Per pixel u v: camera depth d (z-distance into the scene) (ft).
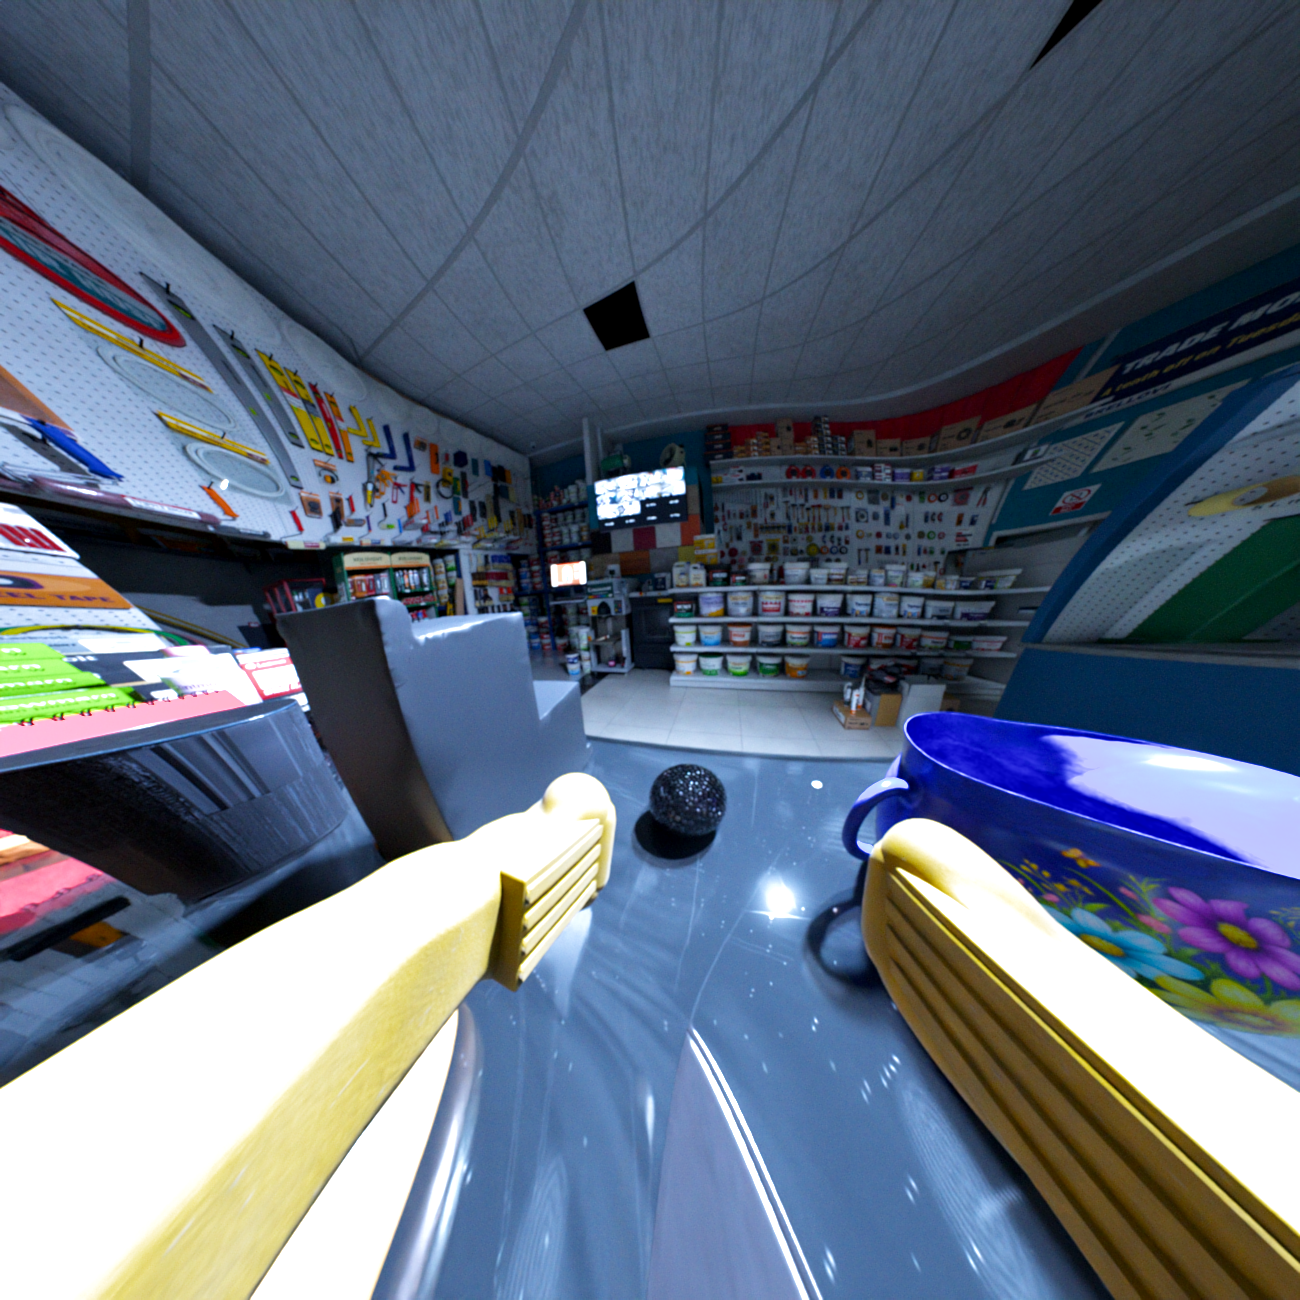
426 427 8.669
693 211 4.873
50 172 4.503
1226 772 0.344
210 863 0.549
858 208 5.214
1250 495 3.224
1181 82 5.470
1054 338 8.345
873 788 0.444
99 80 4.704
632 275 5.559
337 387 6.204
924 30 4.346
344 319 6.244
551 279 5.560
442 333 6.508
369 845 0.692
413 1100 0.265
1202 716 3.037
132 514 4.330
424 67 4.114
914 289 6.423
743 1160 0.255
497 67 4.063
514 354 7.556
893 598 7.589
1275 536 3.149
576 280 5.598
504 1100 0.311
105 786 0.475
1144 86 5.352
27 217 4.249
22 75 4.847
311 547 5.885
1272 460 3.157
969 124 4.964
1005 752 0.432
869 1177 0.279
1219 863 0.255
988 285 6.795
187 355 4.814
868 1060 0.319
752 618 9.311
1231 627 3.265
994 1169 0.291
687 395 11.033
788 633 9.393
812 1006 0.350
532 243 5.082
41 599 3.891
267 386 5.295
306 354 5.813
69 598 3.969
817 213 5.134
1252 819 0.309
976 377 8.866
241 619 11.118
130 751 0.475
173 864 0.530
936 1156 0.290
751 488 14.014
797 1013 0.345
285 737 0.617
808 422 11.989
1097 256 7.060
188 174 5.096
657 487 12.359
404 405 7.732
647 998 0.377
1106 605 3.623
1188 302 8.532
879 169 4.970
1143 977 0.296
